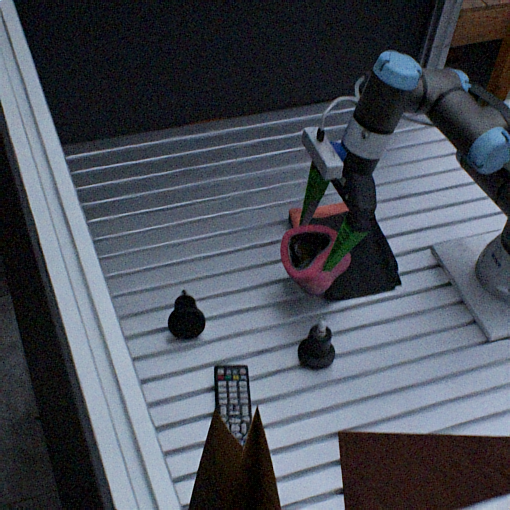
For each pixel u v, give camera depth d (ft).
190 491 3.974
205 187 5.272
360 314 4.734
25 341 3.948
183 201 5.178
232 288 4.775
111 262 4.821
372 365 4.520
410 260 5.027
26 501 6.655
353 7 5.438
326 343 4.375
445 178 5.513
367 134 4.072
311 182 4.577
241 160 5.475
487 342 4.726
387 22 5.619
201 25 5.144
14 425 7.067
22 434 7.021
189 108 5.559
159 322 4.581
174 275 4.800
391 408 4.359
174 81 5.367
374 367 4.513
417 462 4.168
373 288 4.840
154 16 4.990
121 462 1.884
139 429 1.940
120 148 5.436
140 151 5.430
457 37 8.510
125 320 4.571
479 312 4.757
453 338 4.682
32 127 2.605
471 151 3.909
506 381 4.528
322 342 4.360
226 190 5.271
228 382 4.317
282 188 5.324
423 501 4.038
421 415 4.347
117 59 5.111
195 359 4.449
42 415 3.825
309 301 4.763
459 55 9.749
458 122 3.964
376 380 4.461
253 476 3.379
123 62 5.140
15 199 2.505
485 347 4.661
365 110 4.038
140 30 5.024
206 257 4.937
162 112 5.507
